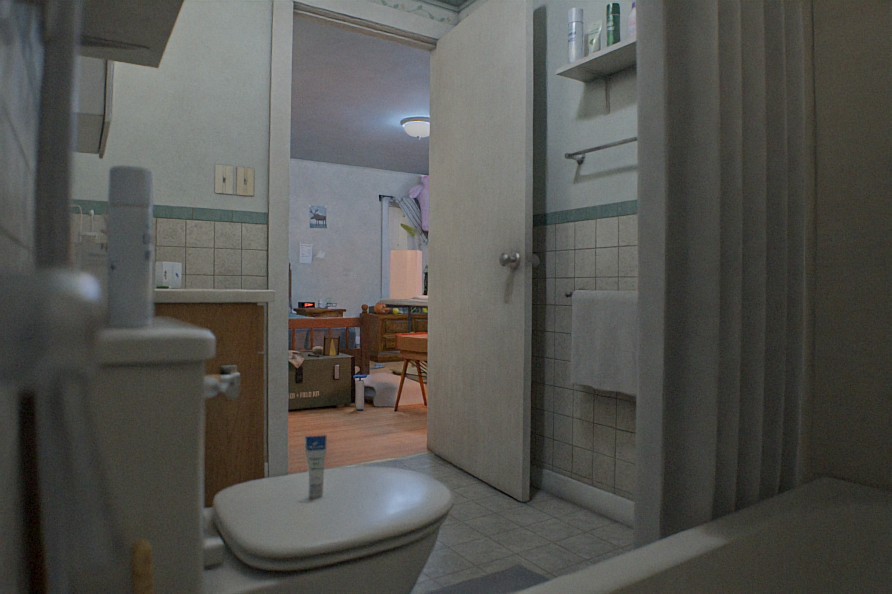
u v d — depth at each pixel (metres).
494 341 2.398
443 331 2.797
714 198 1.066
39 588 0.825
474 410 2.537
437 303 2.853
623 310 1.950
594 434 2.172
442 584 1.602
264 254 2.436
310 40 3.352
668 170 1.132
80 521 0.205
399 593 1.004
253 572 0.870
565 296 2.194
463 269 2.628
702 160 1.075
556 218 2.348
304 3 2.494
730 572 0.979
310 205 6.574
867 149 1.247
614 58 1.960
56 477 0.314
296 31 3.230
